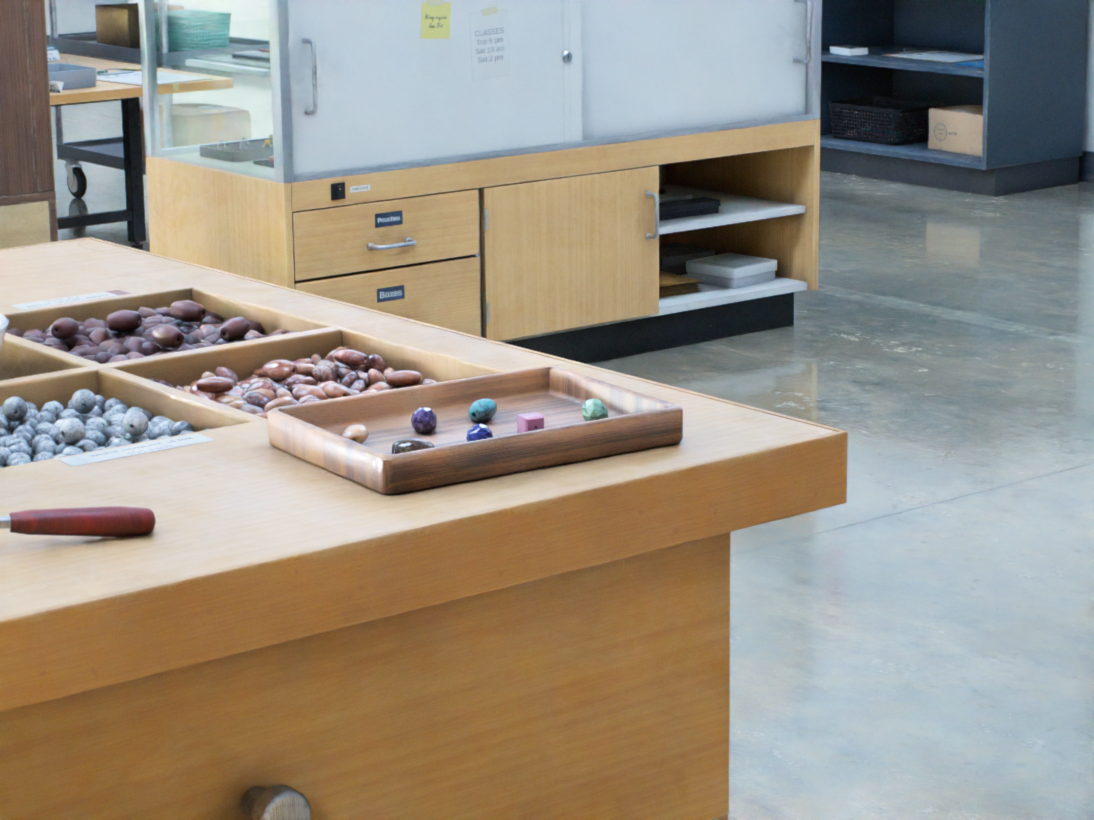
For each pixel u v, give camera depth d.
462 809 1.435
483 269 5.574
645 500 1.428
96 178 8.758
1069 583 4.215
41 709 1.256
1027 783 3.377
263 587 1.278
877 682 3.762
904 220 7.722
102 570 1.266
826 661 3.855
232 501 1.386
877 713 3.637
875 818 3.269
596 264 5.759
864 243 7.345
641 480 1.424
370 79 5.303
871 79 8.901
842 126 8.853
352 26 5.253
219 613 1.265
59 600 1.220
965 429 5.224
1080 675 3.781
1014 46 8.076
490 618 1.423
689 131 5.863
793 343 6.045
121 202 8.240
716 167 6.400
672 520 1.443
